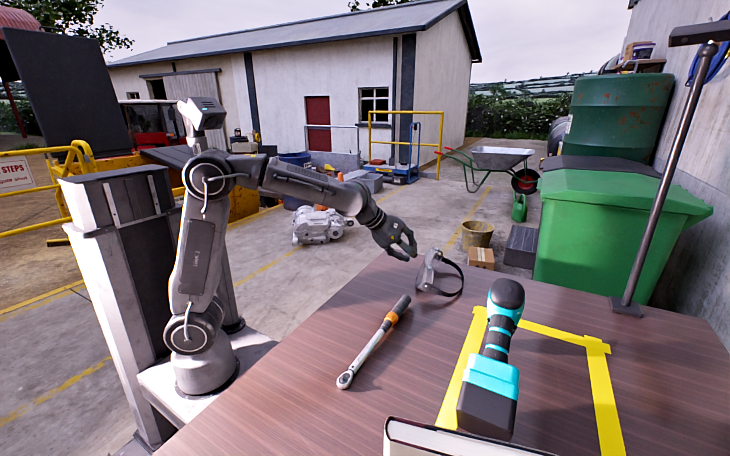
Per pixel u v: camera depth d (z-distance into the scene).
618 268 1.291
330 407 0.549
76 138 3.202
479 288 0.895
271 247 2.925
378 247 2.905
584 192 1.244
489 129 17.625
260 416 0.534
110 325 0.811
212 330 0.759
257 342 0.977
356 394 0.573
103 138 3.396
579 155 2.174
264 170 0.676
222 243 0.754
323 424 0.520
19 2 21.534
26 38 2.875
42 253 4.253
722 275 1.180
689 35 0.608
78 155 2.213
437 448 0.277
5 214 5.799
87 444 1.240
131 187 0.780
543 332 0.722
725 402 0.551
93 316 1.992
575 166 1.710
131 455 0.954
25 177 2.006
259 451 0.481
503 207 3.972
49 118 3.025
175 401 0.785
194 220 0.683
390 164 5.388
